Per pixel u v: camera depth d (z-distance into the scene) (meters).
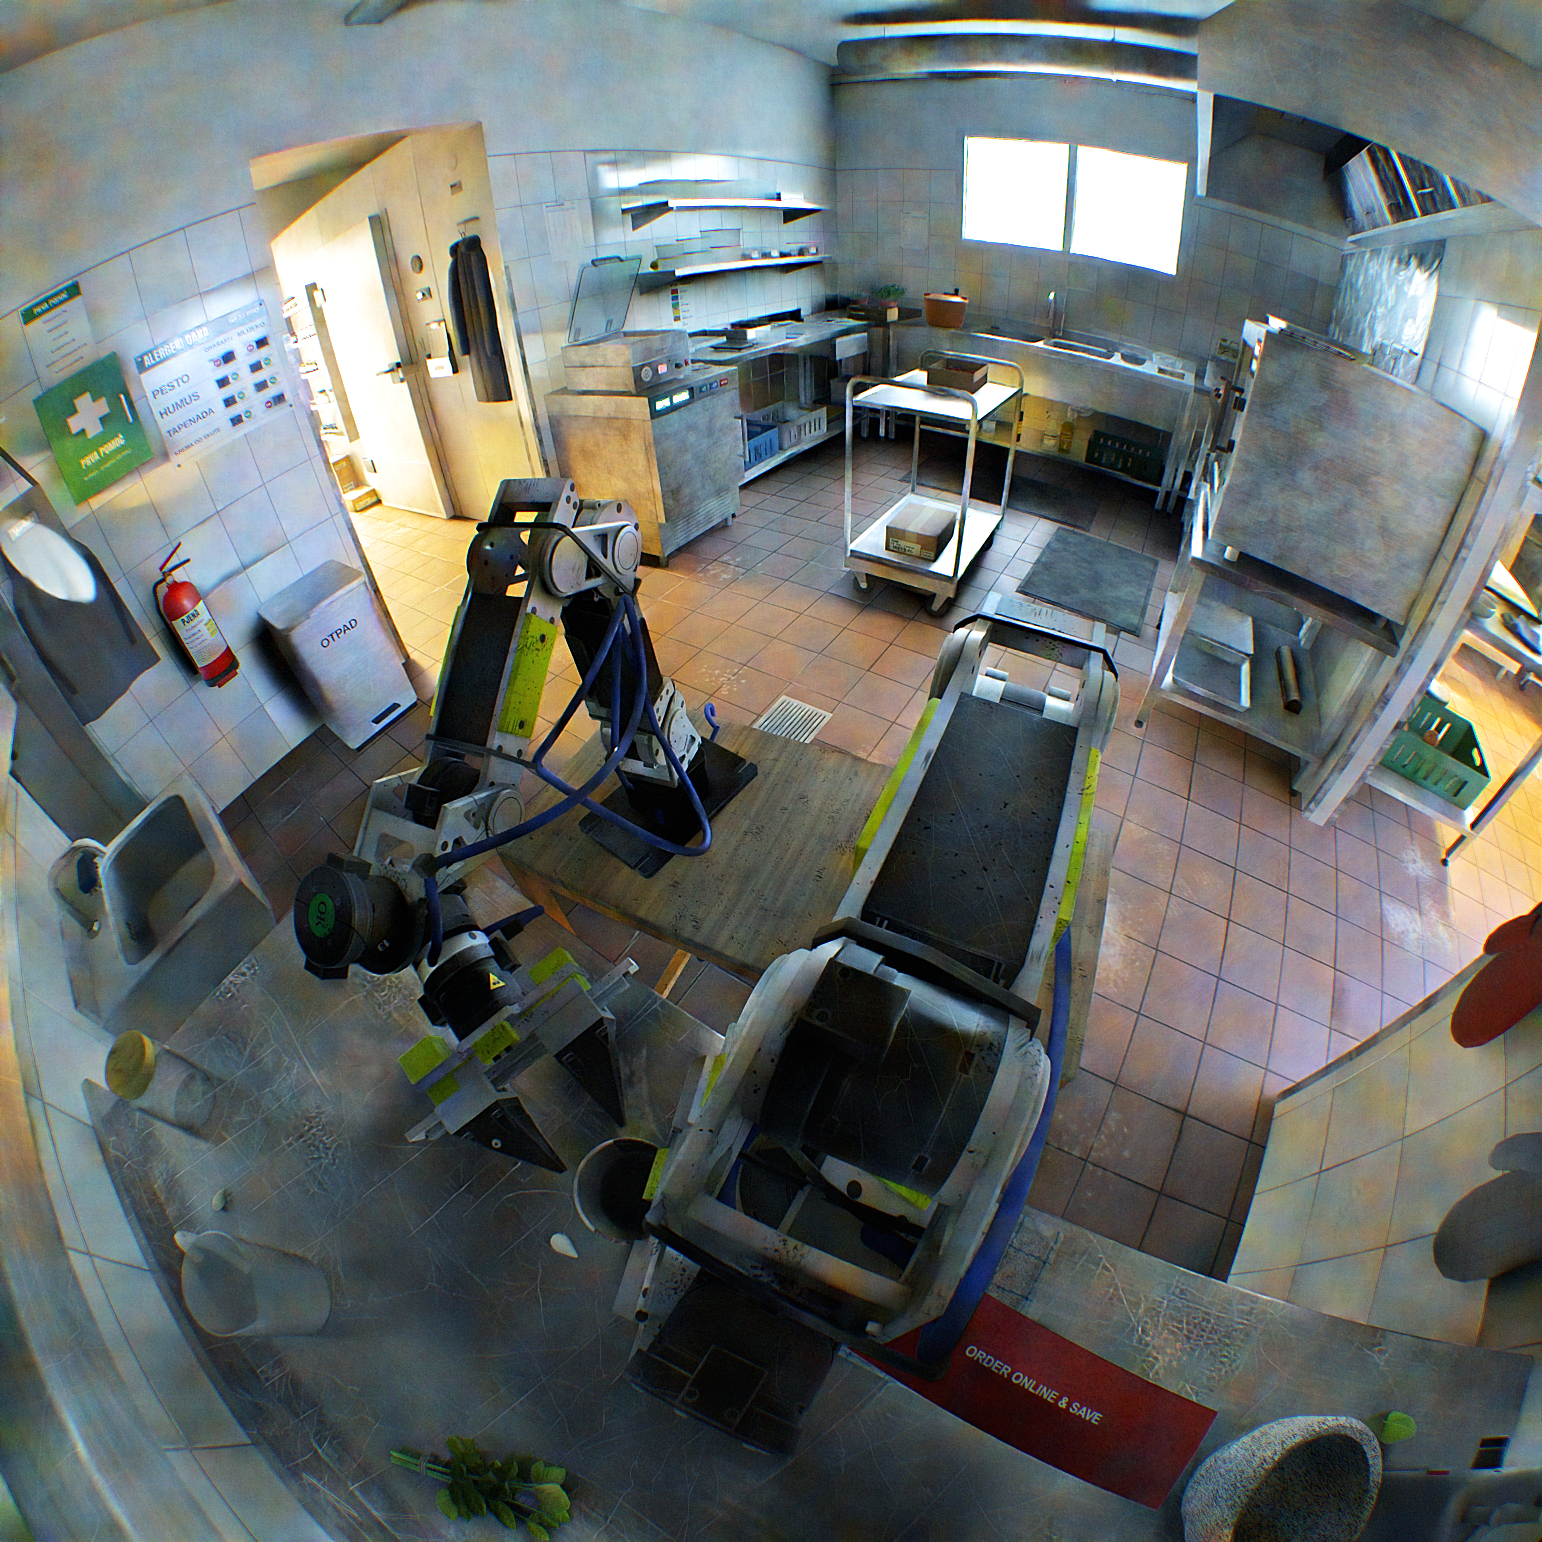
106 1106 0.400
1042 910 0.178
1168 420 2.959
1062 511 3.309
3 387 0.699
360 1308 0.349
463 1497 0.234
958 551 2.259
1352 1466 0.129
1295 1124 0.977
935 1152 0.133
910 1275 0.147
